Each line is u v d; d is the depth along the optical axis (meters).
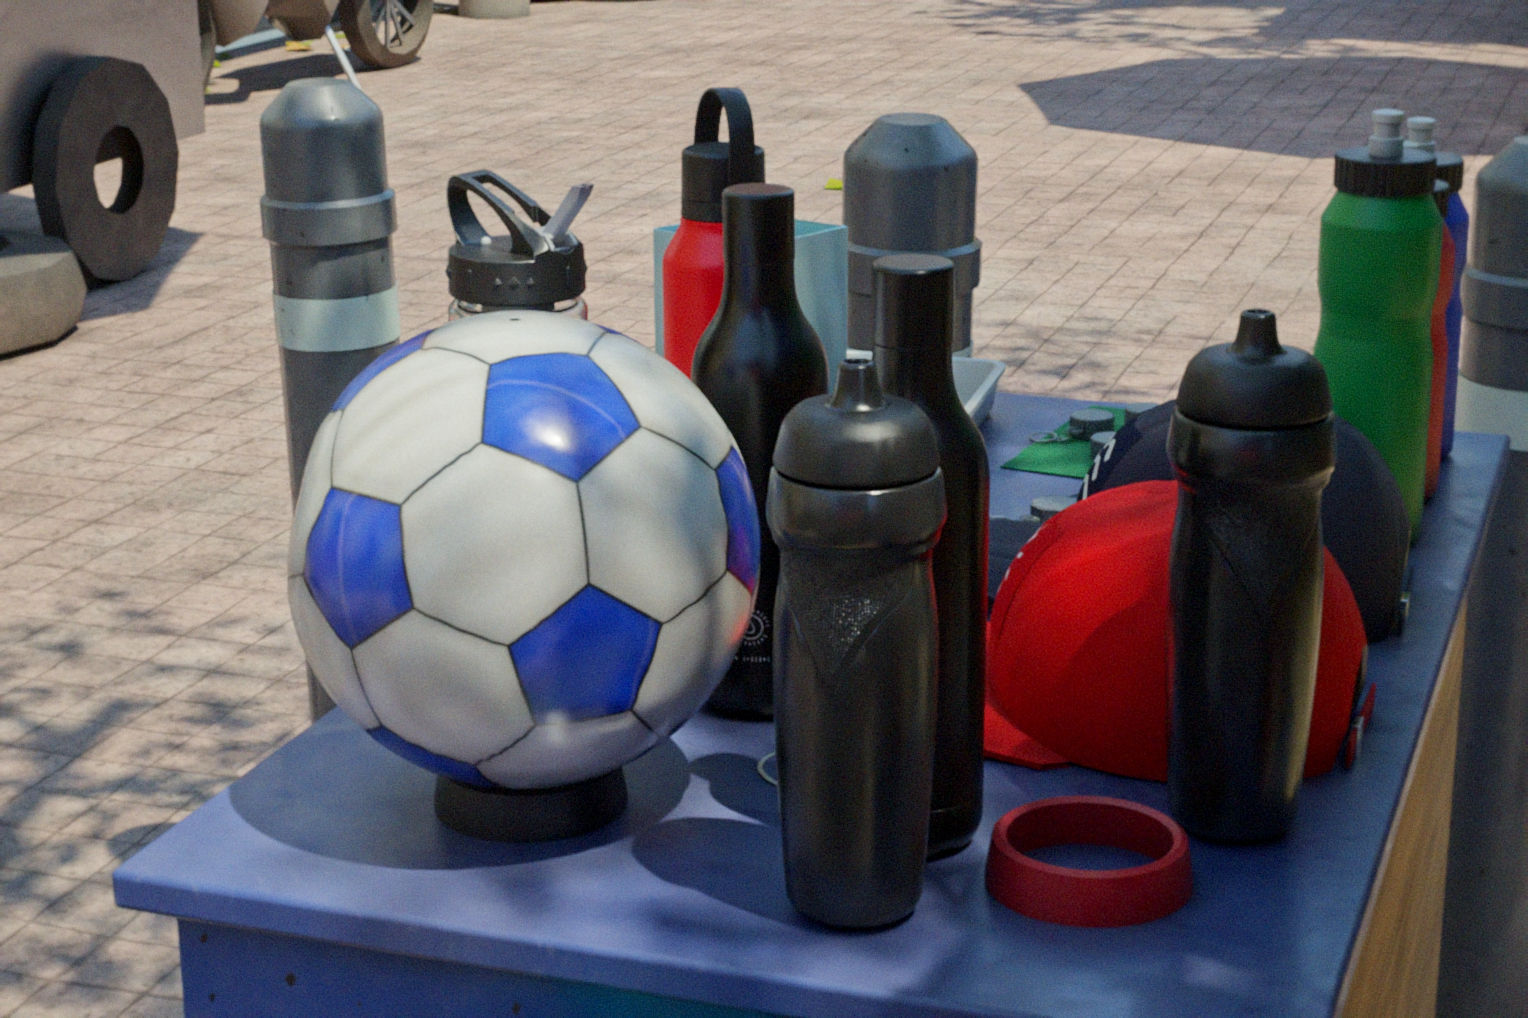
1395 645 1.469
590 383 1.158
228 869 1.200
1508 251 2.193
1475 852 2.347
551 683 1.143
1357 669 1.310
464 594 1.124
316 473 1.174
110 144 6.002
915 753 1.111
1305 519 1.171
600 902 1.166
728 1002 1.110
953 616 1.166
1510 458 2.237
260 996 1.217
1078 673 1.295
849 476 1.065
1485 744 2.315
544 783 1.200
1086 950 1.120
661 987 1.119
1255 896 1.169
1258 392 1.146
